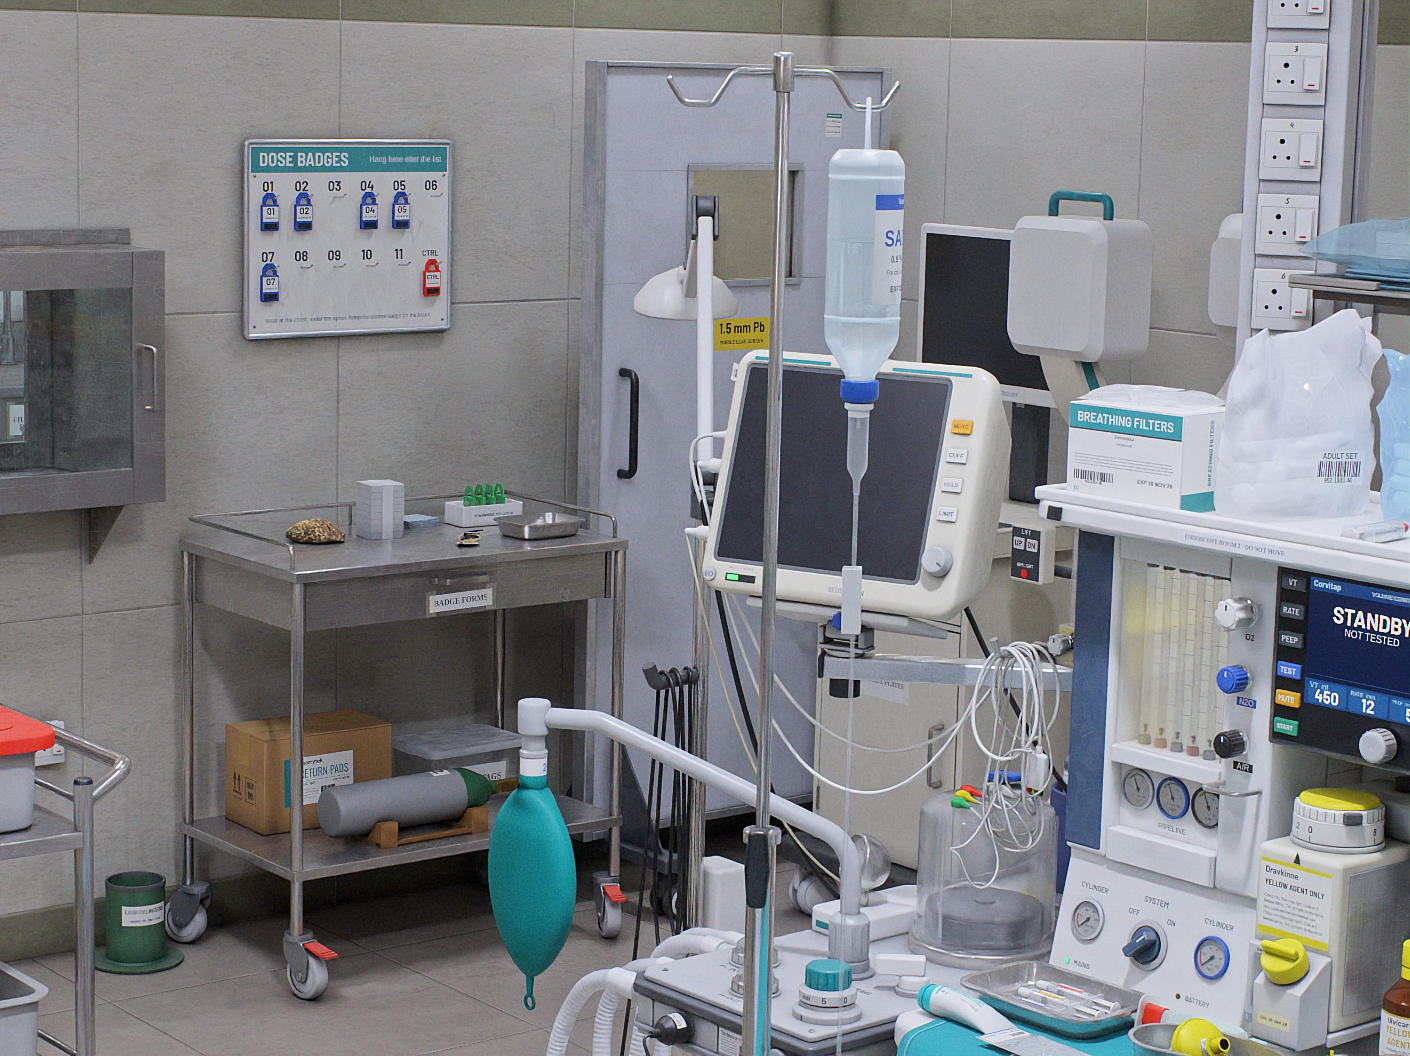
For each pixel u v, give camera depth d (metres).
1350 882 2.953
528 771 3.366
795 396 3.435
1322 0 4.080
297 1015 5.755
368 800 5.981
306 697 6.392
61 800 6.059
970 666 3.394
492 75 6.470
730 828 7.197
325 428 6.329
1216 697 3.165
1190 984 3.142
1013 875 3.724
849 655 3.412
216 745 6.269
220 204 6.099
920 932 3.442
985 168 6.680
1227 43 6.100
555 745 6.830
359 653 6.461
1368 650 2.930
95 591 6.042
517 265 6.581
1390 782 3.117
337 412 6.342
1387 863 2.991
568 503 6.758
